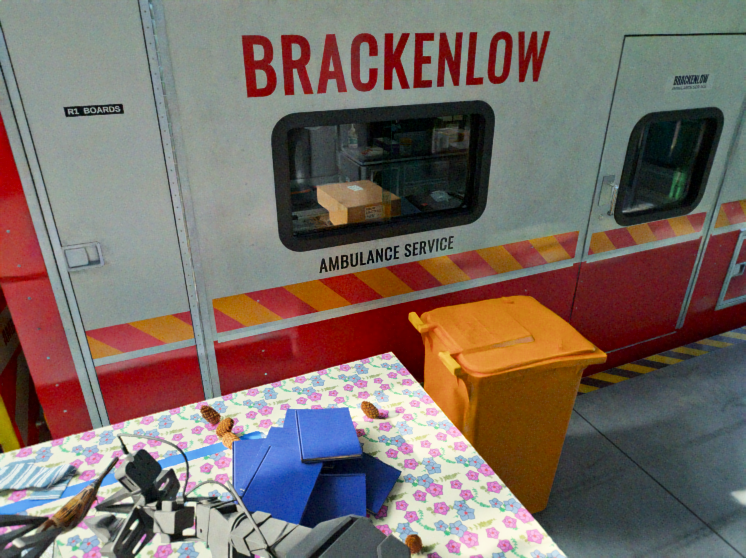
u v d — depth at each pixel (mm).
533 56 2027
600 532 1976
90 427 1914
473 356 1645
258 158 1764
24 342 1702
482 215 2241
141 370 1902
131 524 768
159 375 1938
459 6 1830
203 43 1563
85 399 1857
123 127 1567
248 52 1621
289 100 1728
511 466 1841
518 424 1755
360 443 1306
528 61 2027
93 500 872
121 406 1927
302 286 2029
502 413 1703
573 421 2504
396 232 2095
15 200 1532
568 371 1724
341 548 555
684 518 2032
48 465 1237
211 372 2015
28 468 1220
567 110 2197
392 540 561
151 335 1863
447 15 1826
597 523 2010
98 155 1570
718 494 2133
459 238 2241
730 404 2618
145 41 1500
